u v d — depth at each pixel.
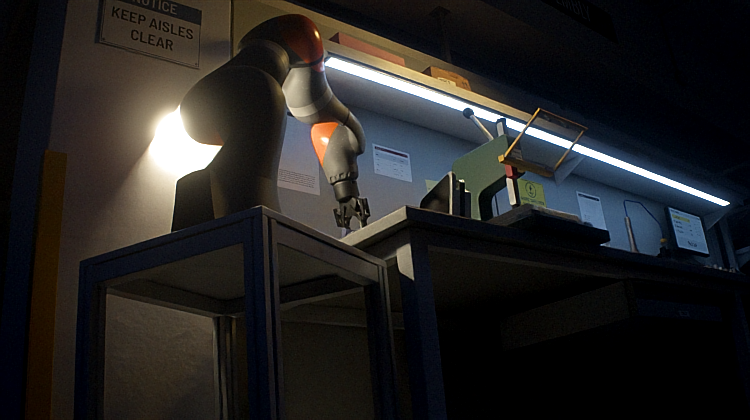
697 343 3.676
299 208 2.203
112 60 1.748
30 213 1.600
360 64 2.225
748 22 4.820
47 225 1.494
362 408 2.124
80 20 1.723
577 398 2.820
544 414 2.653
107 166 1.643
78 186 1.578
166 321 1.608
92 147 1.633
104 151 1.651
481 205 2.065
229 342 1.562
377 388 1.338
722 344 3.339
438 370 1.347
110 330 1.513
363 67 2.230
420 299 1.381
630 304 1.944
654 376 3.269
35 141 1.709
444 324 2.353
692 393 3.464
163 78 1.832
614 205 3.504
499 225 1.576
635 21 4.308
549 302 2.344
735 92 5.232
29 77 2.027
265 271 1.053
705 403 3.523
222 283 1.450
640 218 3.646
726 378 3.780
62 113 1.610
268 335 1.018
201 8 1.997
